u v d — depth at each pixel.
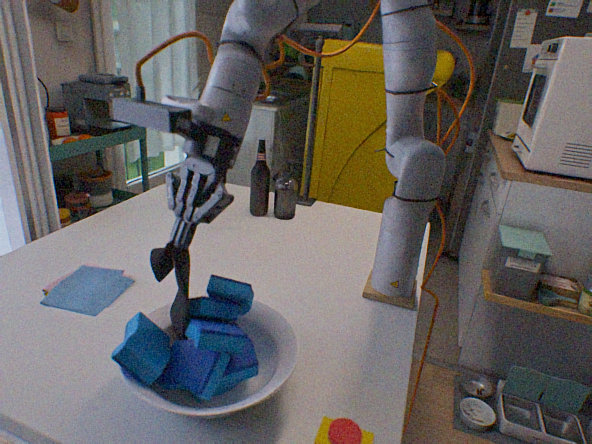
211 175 0.547
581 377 1.644
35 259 0.936
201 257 1.001
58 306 0.781
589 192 1.415
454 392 1.678
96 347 0.692
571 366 1.644
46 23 1.754
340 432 0.482
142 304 0.811
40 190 1.125
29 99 1.038
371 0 3.843
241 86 0.541
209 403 0.591
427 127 3.682
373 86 2.117
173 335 0.674
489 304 1.680
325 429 0.514
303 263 1.011
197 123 0.541
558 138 1.419
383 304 0.872
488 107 2.360
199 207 0.564
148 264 0.953
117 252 0.993
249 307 0.647
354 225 1.252
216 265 0.971
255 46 0.592
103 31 2.005
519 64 2.235
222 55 0.542
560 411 1.545
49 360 0.657
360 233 1.200
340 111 2.213
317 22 3.969
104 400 0.594
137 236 1.079
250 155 2.962
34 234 1.145
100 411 0.576
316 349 0.728
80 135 1.832
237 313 0.626
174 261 0.564
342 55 2.095
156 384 0.596
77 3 1.679
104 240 1.045
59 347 0.685
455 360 1.861
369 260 1.050
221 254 1.022
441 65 1.975
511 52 2.229
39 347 0.682
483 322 1.716
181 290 0.573
